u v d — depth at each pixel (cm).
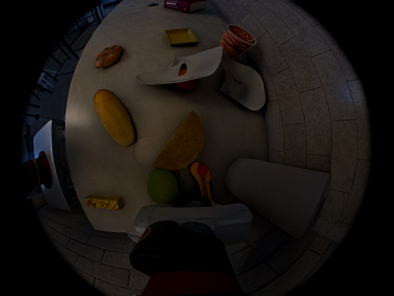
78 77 15.7
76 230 16.7
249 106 27.2
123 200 22.0
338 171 9.1
